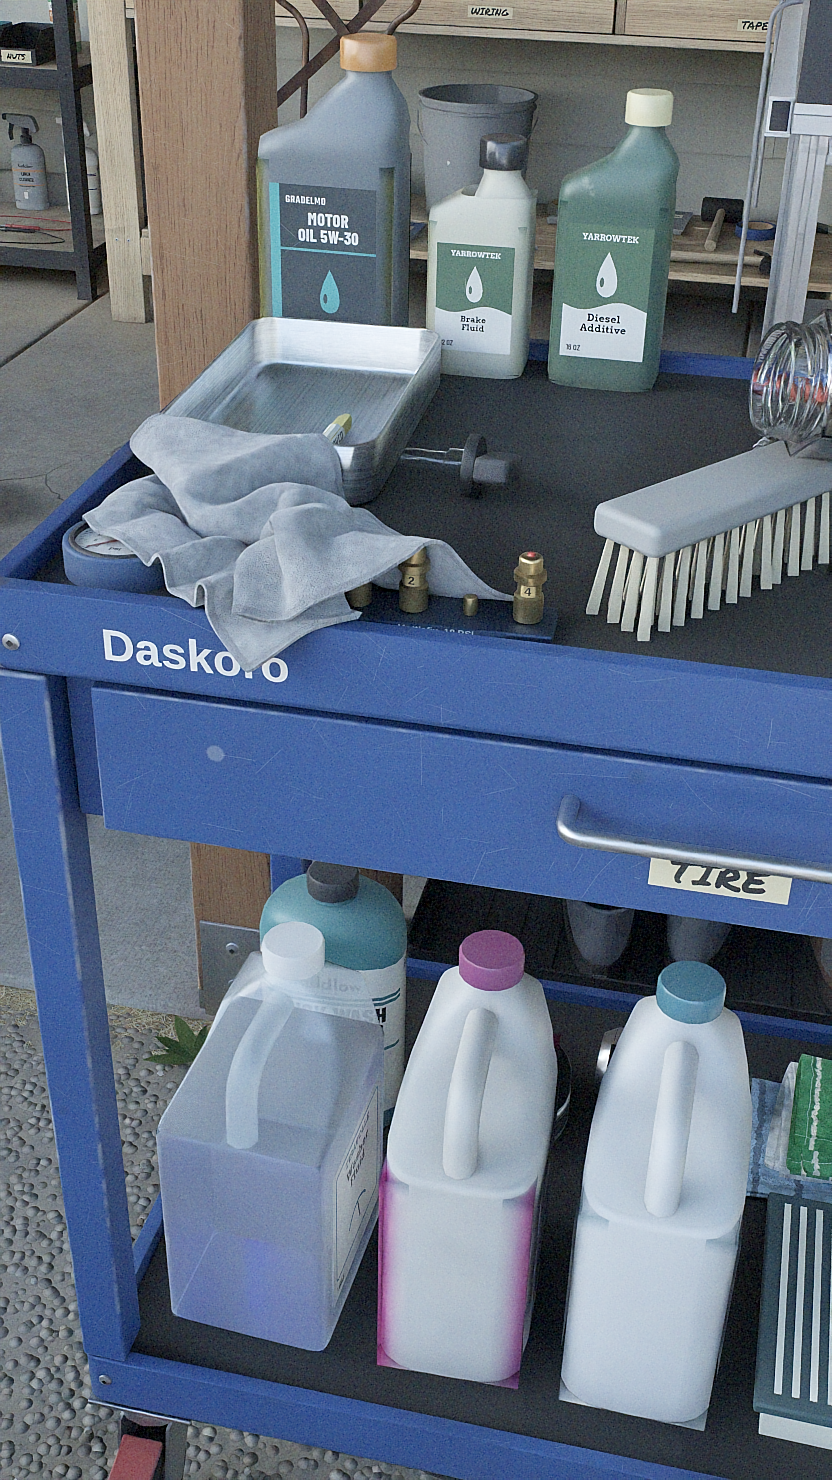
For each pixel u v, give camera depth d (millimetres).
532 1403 1141
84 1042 988
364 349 1146
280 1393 1130
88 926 961
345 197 1104
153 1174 1561
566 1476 1100
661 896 836
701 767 793
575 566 890
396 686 804
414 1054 1140
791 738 769
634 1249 1042
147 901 1928
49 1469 1289
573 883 844
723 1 3267
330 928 1245
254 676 820
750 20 3273
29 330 3847
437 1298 1109
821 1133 1299
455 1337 1126
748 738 775
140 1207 1525
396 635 790
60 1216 1516
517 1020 1112
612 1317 1081
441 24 3410
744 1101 1103
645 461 1029
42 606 827
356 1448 1137
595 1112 1114
